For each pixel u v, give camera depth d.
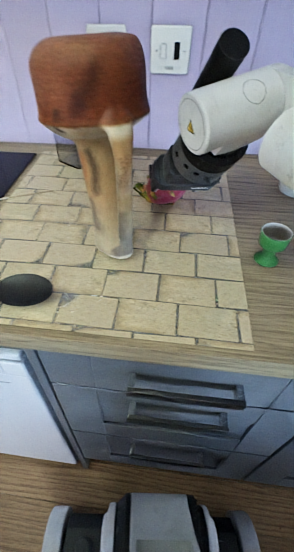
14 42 0.696
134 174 0.736
